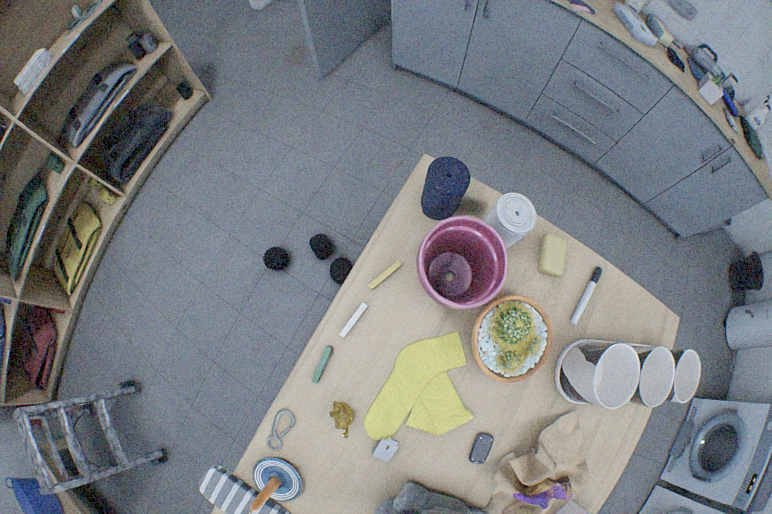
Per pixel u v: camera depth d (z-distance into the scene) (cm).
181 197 155.8
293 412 50.2
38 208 89.5
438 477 46.6
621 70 87.7
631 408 47.4
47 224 122.0
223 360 133.1
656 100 86.0
